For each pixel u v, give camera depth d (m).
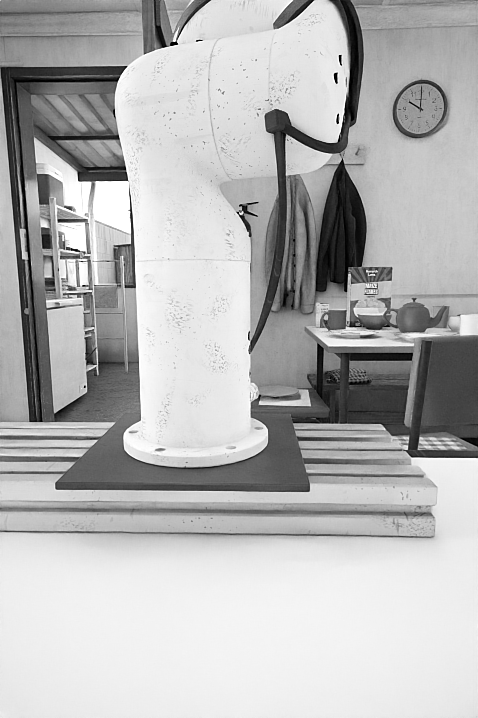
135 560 0.318
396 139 2.488
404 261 2.584
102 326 5.741
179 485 0.329
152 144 0.339
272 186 2.544
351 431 0.460
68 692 0.217
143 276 0.364
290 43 0.307
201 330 0.355
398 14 2.361
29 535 0.351
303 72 0.303
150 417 0.380
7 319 2.705
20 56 2.484
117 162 5.578
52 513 0.352
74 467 0.359
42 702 0.212
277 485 0.326
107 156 5.364
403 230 2.558
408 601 0.277
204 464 0.356
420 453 0.522
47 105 4.071
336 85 0.319
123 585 0.292
